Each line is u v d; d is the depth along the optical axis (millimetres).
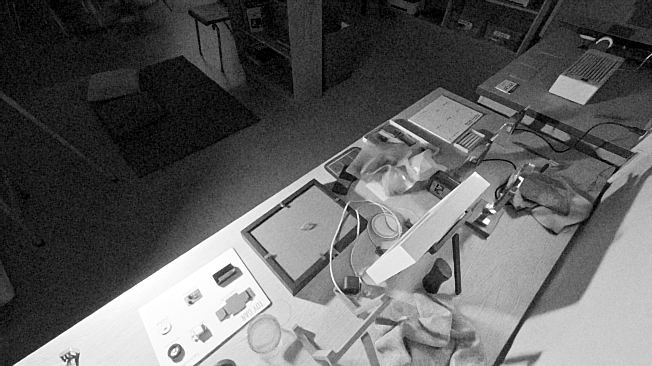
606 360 379
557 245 864
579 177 1037
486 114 1276
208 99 2608
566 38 1619
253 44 2737
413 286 781
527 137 1176
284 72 2583
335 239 830
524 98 1250
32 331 1386
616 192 884
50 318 1422
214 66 2999
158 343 689
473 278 797
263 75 2723
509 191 716
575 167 1069
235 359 672
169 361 665
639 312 393
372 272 753
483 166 1071
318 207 902
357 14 3906
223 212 1819
